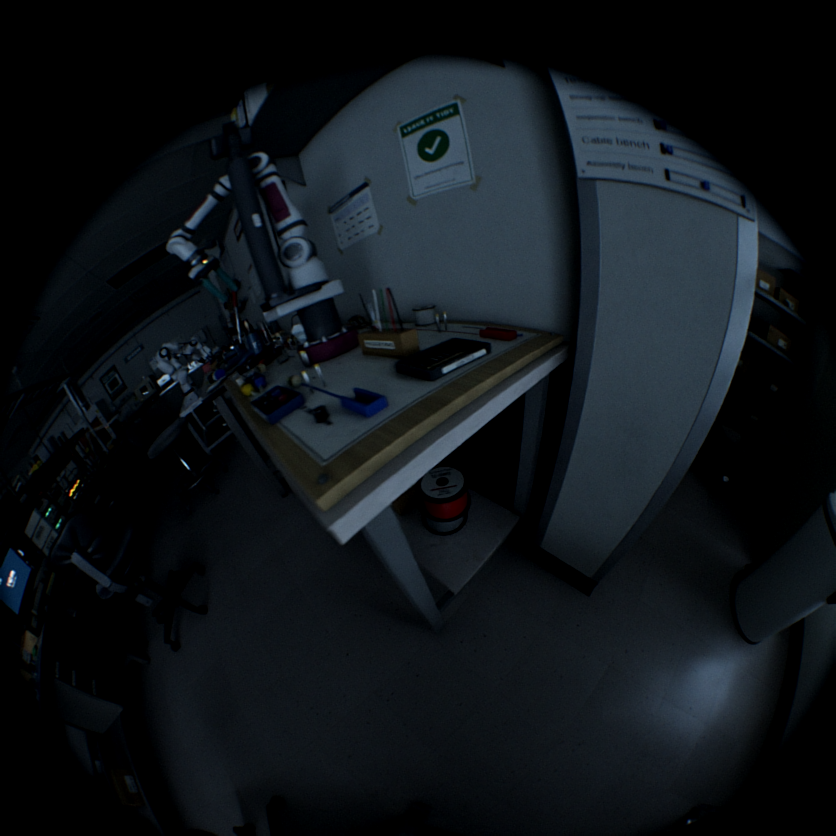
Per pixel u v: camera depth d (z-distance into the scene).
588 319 0.339
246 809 0.339
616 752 0.425
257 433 0.395
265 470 1.344
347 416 0.317
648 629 0.680
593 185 0.141
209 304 3.553
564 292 0.391
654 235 0.146
